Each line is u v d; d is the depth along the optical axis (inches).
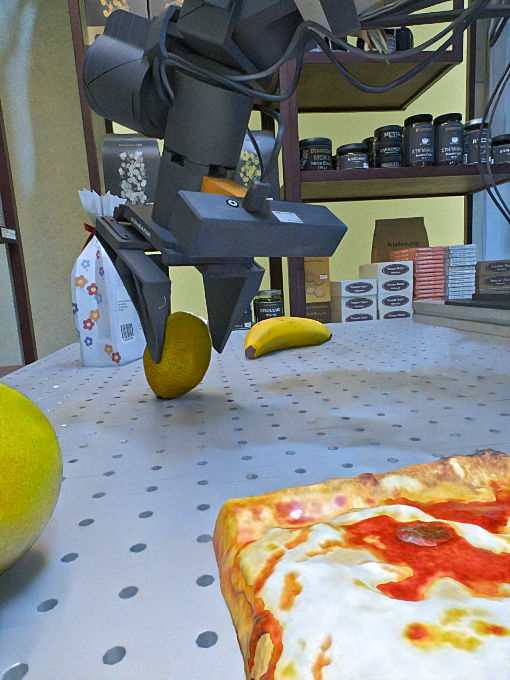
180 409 14.36
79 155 53.26
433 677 3.60
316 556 5.32
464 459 7.48
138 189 42.41
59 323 55.53
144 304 13.97
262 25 11.22
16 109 51.76
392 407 13.19
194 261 13.02
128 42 12.67
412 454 9.75
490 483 7.21
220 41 10.84
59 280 54.85
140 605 5.67
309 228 11.62
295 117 42.49
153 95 12.58
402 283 46.89
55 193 53.47
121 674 4.70
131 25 12.56
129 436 12.07
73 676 4.72
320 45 11.30
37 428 6.17
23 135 52.20
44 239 54.00
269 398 15.02
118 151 42.00
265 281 56.90
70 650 5.06
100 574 6.33
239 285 14.90
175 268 55.20
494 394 13.91
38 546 7.14
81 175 53.58
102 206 23.01
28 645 5.17
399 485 6.94
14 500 5.50
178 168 12.65
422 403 13.41
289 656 4.02
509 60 58.78
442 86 56.52
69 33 51.44
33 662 4.93
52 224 53.89
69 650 5.06
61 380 20.30
